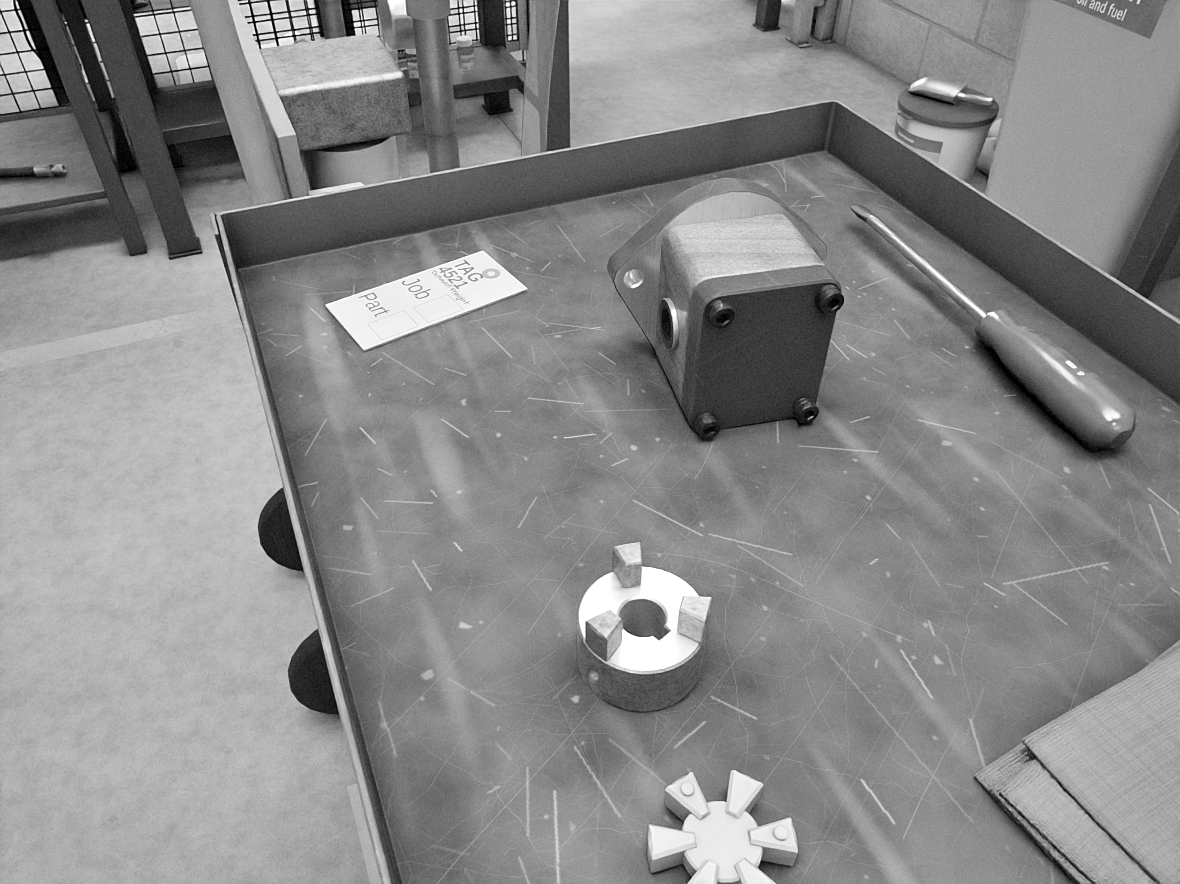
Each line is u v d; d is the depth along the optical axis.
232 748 1.255
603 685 0.379
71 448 1.699
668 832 0.330
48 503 1.596
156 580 1.470
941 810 0.352
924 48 2.871
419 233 0.674
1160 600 0.426
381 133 0.869
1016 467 0.491
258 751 1.252
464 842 0.343
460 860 0.338
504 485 0.481
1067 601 0.425
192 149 2.625
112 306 2.041
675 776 0.362
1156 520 0.463
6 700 1.310
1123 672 0.397
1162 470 0.490
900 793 0.357
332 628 0.416
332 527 0.459
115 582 1.467
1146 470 0.490
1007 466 0.492
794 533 0.456
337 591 0.430
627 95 2.912
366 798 0.311
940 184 0.661
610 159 0.699
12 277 2.128
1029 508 0.469
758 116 0.727
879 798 0.355
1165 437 0.509
